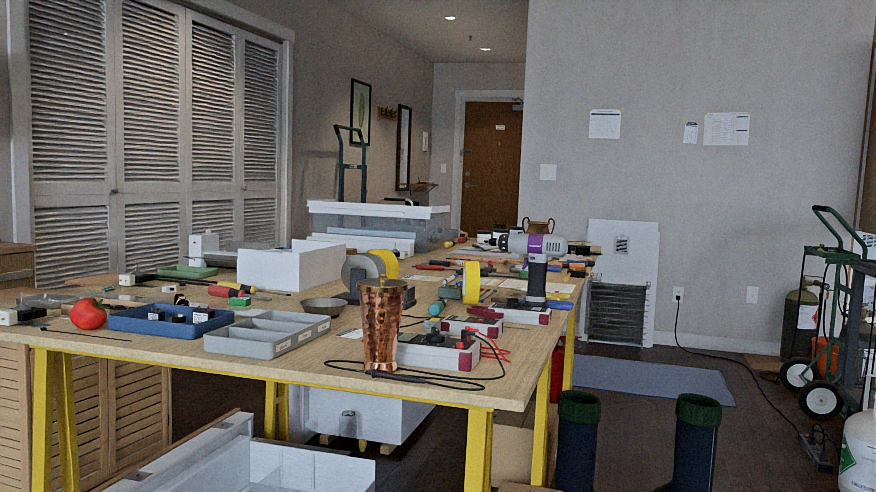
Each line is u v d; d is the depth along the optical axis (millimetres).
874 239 4755
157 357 1159
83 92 3153
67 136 3072
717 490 2458
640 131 4564
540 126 4751
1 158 2721
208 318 1334
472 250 2885
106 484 1782
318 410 2751
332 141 5667
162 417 2467
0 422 2007
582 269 2423
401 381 1050
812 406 3248
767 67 4307
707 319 4556
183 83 3817
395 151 7166
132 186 3484
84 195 3183
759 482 2538
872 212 4029
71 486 1570
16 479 2007
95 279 2399
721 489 2468
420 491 2361
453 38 6724
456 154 8278
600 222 4633
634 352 4392
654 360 4214
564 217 4764
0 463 2183
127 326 1282
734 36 4345
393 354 1084
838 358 3485
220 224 4258
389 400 2656
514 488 2146
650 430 3026
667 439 2927
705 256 4522
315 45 5257
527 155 4796
